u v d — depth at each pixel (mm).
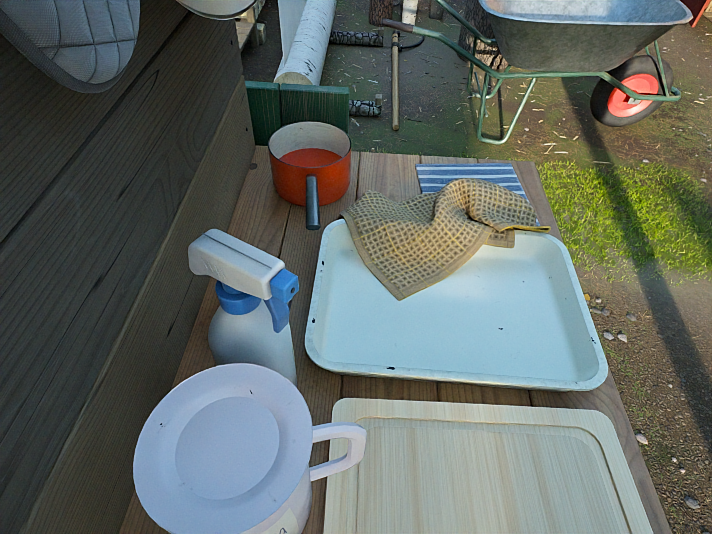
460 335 537
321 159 723
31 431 276
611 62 2079
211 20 535
